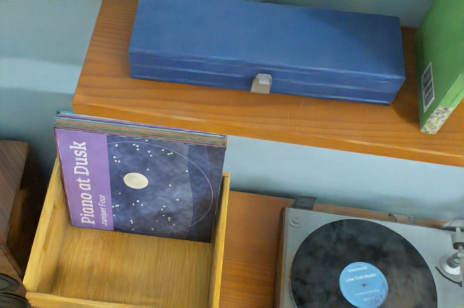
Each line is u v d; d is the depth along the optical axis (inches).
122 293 47.13
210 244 49.55
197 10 31.10
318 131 30.47
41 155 55.17
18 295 54.96
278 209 52.43
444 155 30.13
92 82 31.55
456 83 27.07
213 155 40.62
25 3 37.53
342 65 29.54
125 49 32.81
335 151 47.37
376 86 30.08
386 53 30.05
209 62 29.89
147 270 48.18
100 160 42.43
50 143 52.92
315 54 29.84
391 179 49.90
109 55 32.55
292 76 30.11
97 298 46.84
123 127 40.48
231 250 50.28
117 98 31.07
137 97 31.15
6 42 41.25
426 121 29.97
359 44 30.30
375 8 33.74
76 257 48.53
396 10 33.64
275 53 29.78
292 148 47.90
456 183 48.97
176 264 48.54
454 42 27.78
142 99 31.10
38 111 48.52
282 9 31.36
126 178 43.78
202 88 31.62
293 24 30.84
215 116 30.71
